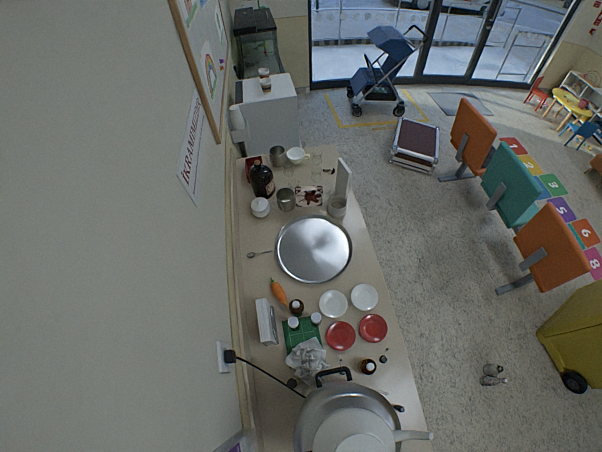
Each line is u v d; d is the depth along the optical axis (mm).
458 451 1234
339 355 861
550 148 2720
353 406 456
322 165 1332
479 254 1971
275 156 1259
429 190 2339
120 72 325
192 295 523
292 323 825
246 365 773
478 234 2071
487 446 1221
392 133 2783
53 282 181
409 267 1946
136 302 315
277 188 1260
